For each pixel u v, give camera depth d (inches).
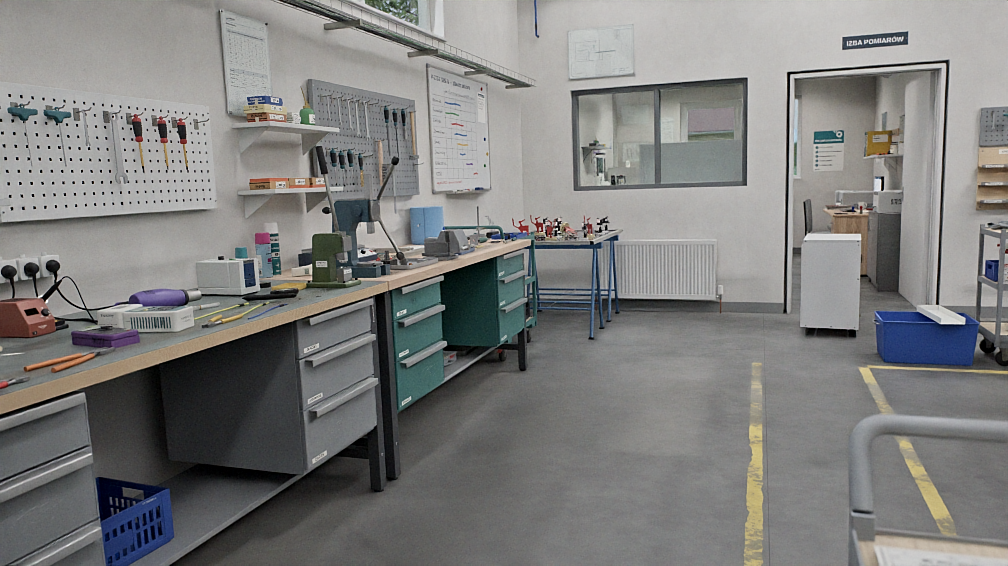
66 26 97.05
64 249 97.20
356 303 109.74
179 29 116.05
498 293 173.33
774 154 254.57
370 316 116.73
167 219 114.18
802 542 99.61
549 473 126.36
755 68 252.66
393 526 108.76
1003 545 32.36
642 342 223.63
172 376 105.87
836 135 431.69
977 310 196.70
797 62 248.15
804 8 245.15
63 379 63.21
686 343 220.16
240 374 101.84
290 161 144.04
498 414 159.46
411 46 184.11
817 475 121.35
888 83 380.10
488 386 181.61
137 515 84.83
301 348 98.78
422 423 155.28
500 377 189.56
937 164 239.42
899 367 184.96
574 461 131.33
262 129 126.46
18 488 59.50
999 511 106.23
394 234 185.52
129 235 107.29
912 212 268.94
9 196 88.90
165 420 107.48
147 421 110.83
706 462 128.63
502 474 126.67
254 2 133.20
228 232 127.40
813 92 432.55
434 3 212.79
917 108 262.02
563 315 272.77
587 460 131.57
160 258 112.93
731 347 213.00
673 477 122.76
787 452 131.80
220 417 104.06
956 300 242.68
